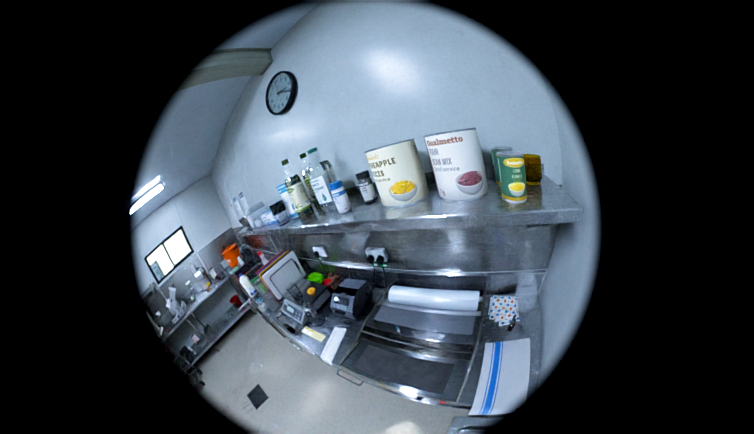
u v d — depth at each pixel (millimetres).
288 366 1453
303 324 949
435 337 543
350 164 782
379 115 591
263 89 756
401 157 443
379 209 546
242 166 1361
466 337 480
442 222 382
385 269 1010
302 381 1246
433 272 843
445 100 438
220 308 2332
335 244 1142
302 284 1224
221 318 2208
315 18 342
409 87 469
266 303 1277
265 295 1397
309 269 1502
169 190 1329
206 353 1546
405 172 459
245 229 1363
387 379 469
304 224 695
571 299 211
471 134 320
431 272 849
